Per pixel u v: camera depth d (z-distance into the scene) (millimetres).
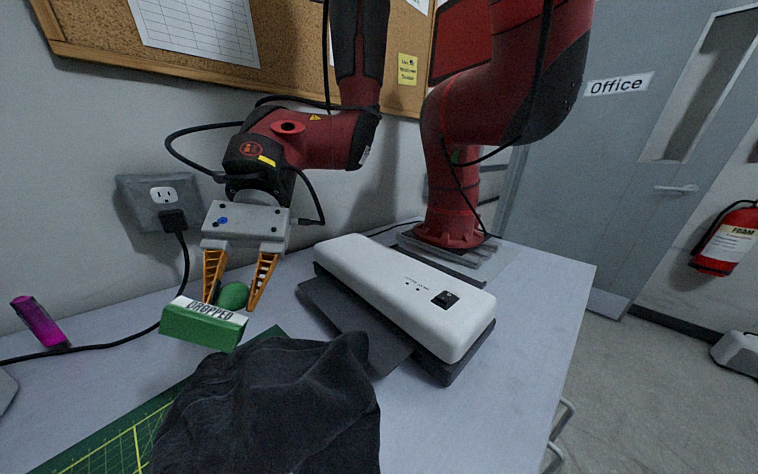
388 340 295
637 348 1390
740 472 852
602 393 1124
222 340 175
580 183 1548
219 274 224
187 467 183
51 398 247
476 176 538
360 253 420
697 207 1344
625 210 1426
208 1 350
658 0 1146
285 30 430
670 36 1148
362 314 341
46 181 311
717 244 1240
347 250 432
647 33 1195
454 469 198
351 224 728
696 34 1095
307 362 273
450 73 513
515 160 1836
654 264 1397
